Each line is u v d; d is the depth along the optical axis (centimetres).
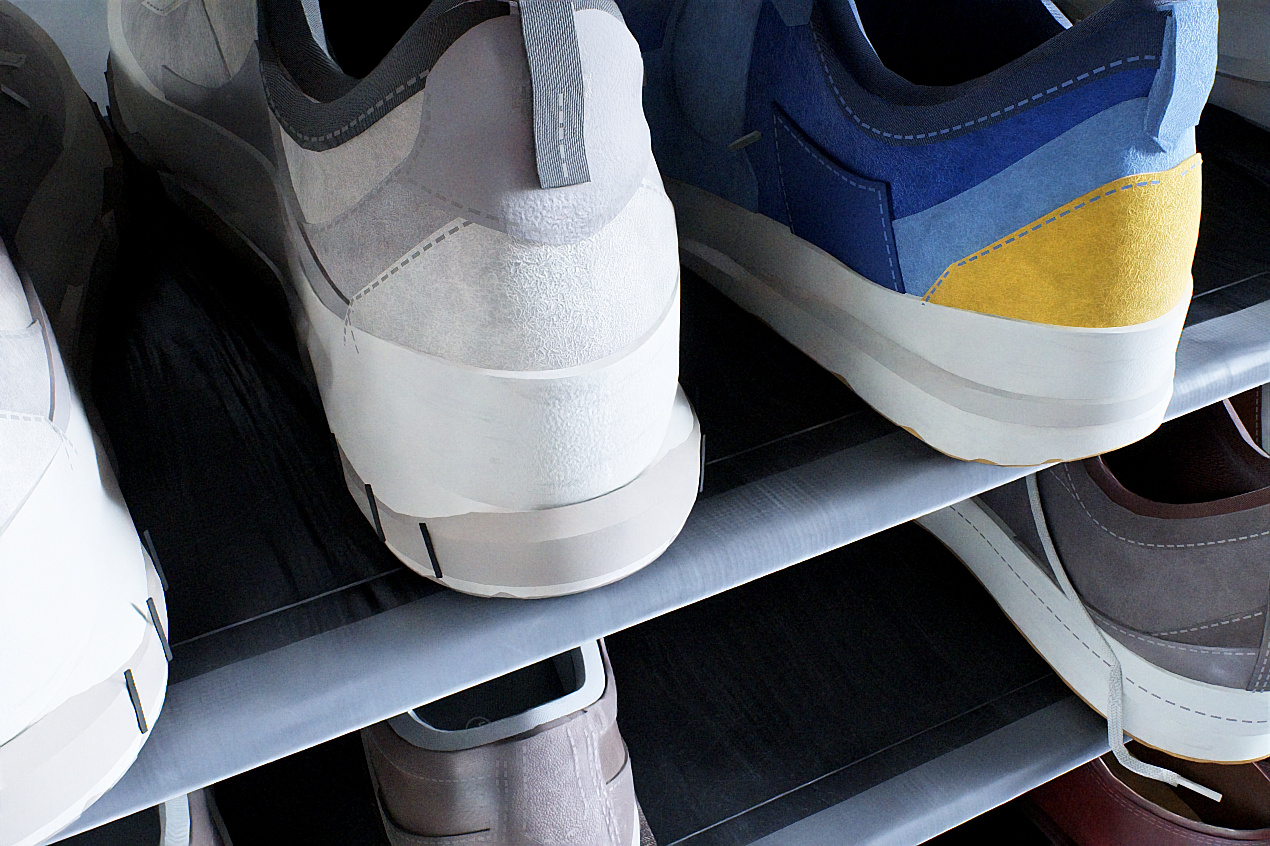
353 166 22.8
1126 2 22.4
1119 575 40.3
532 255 21.2
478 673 25.5
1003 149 24.6
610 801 32.6
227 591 27.8
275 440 32.0
